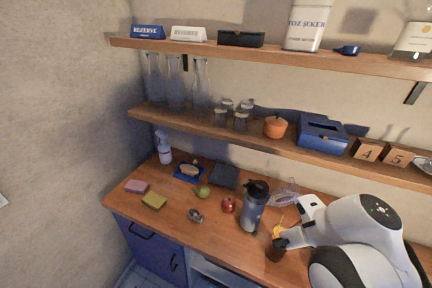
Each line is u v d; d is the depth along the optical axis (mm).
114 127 874
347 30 557
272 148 605
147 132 1122
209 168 1014
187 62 818
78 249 836
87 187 808
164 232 691
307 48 466
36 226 642
